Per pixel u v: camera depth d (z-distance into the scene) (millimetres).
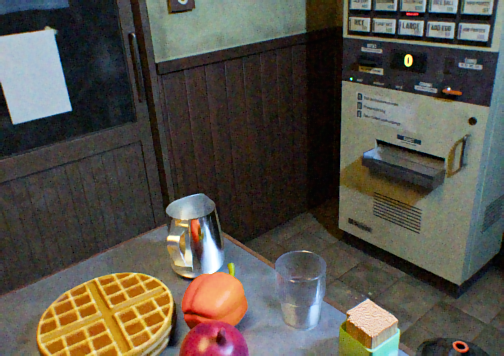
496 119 1631
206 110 2039
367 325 514
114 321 590
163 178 2030
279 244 2411
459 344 435
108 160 1887
